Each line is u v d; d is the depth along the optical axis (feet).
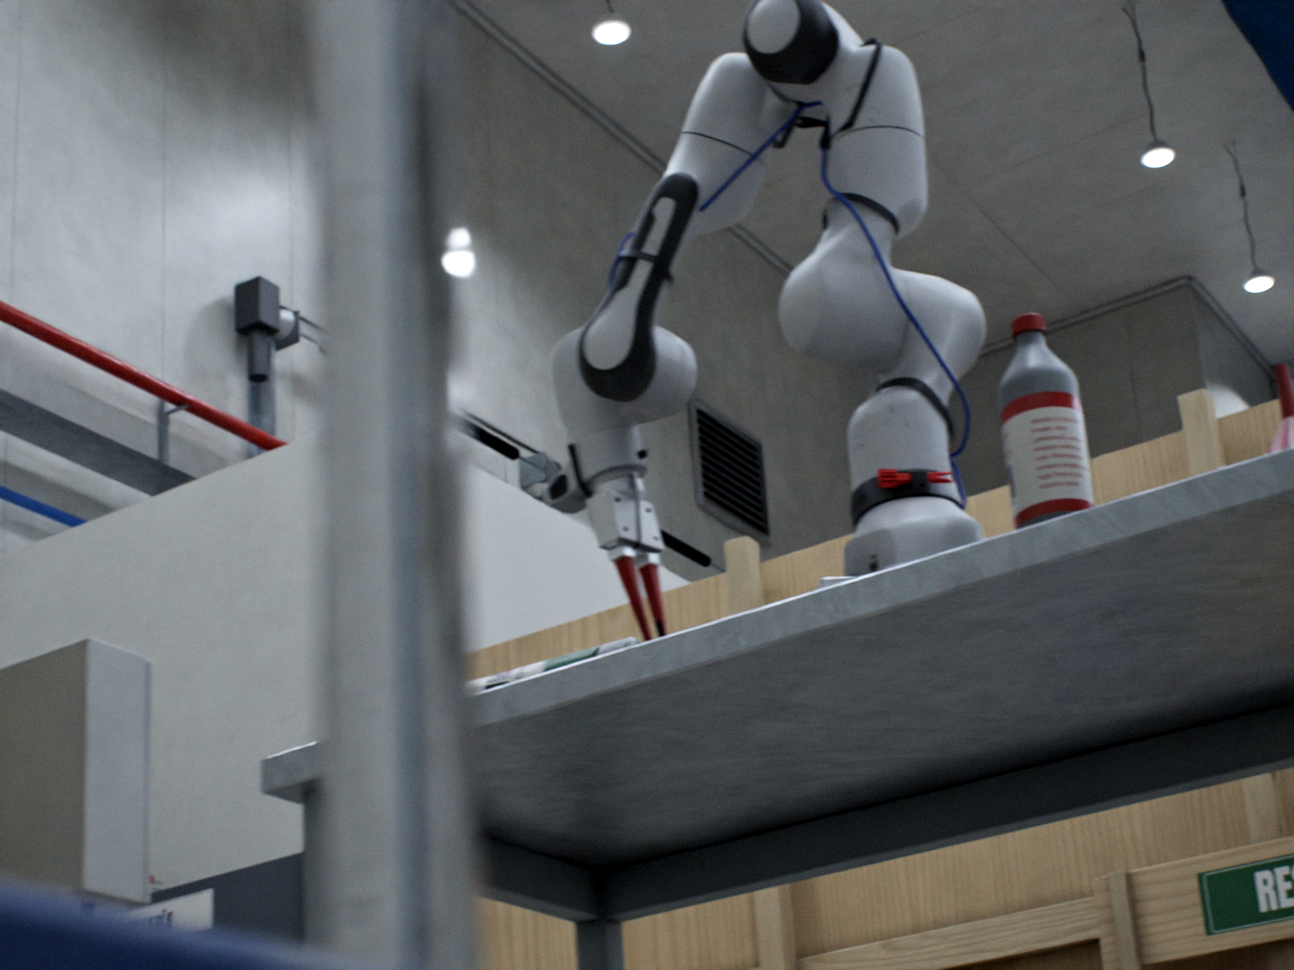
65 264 39.894
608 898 9.982
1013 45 57.937
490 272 52.679
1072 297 71.011
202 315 42.923
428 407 1.158
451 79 1.260
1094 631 7.567
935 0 55.869
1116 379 70.894
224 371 43.097
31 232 39.326
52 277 39.518
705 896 9.736
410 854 1.068
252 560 23.218
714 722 8.162
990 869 17.876
